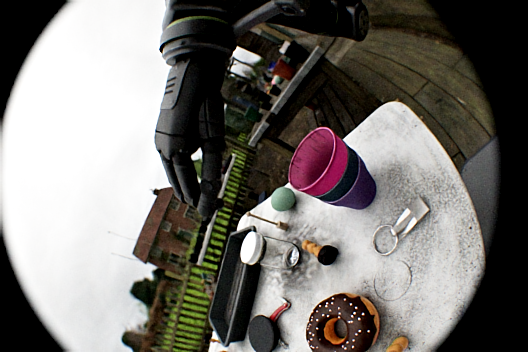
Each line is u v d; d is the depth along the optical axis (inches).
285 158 93.24
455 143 9.97
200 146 3.96
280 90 30.67
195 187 4.30
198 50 2.92
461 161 8.49
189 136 3.56
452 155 10.82
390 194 5.78
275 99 33.04
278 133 38.45
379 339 2.21
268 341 6.65
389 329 2.20
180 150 3.58
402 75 24.26
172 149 3.54
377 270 4.71
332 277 6.97
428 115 16.97
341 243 7.70
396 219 4.96
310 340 4.16
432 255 2.42
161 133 3.79
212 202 4.14
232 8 2.57
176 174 4.13
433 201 3.23
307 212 12.21
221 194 81.82
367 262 5.47
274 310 9.44
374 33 35.42
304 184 7.68
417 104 20.12
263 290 12.26
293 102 30.58
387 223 5.38
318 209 11.09
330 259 7.29
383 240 5.21
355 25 4.98
